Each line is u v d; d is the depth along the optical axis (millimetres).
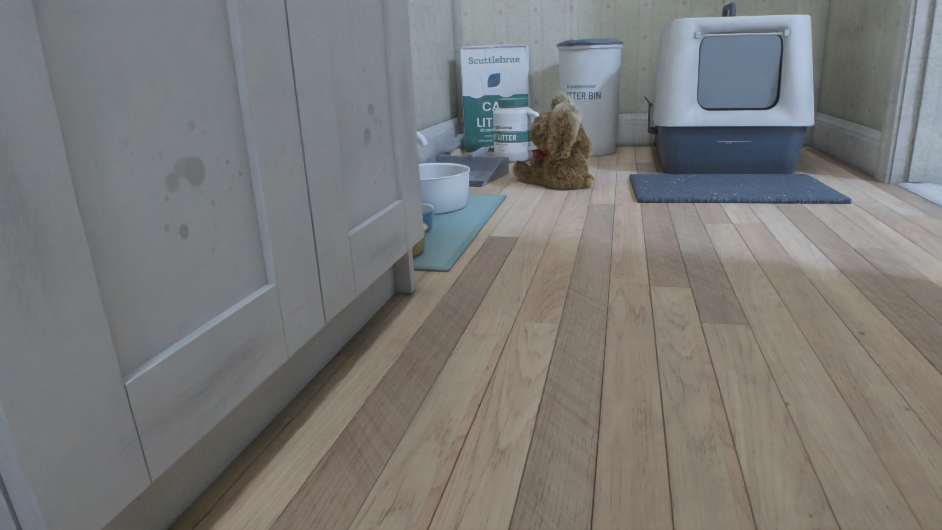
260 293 470
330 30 579
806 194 1330
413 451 518
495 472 487
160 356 370
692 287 856
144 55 352
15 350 271
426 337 736
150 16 354
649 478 471
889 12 1477
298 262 523
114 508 330
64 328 297
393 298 864
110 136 330
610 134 2025
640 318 762
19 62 267
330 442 536
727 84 1557
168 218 378
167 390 371
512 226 1211
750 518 423
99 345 319
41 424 285
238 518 446
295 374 611
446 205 1316
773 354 655
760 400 569
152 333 368
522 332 738
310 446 531
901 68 1386
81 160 312
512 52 2100
